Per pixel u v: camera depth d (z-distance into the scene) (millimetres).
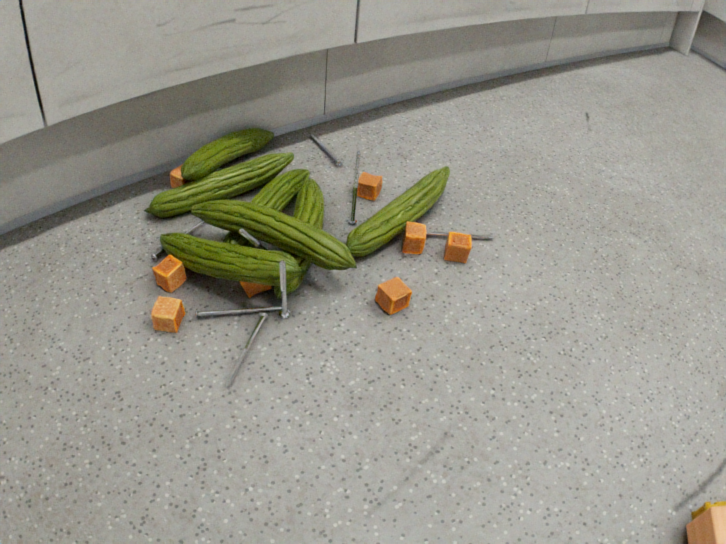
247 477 425
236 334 530
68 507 384
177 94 654
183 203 636
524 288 601
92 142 621
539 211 705
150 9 500
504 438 465
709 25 1313
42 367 479
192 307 550
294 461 439
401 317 560
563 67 1088
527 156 802
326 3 620
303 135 796
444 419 477
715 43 1323
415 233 614
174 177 674
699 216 737
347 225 656
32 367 477
